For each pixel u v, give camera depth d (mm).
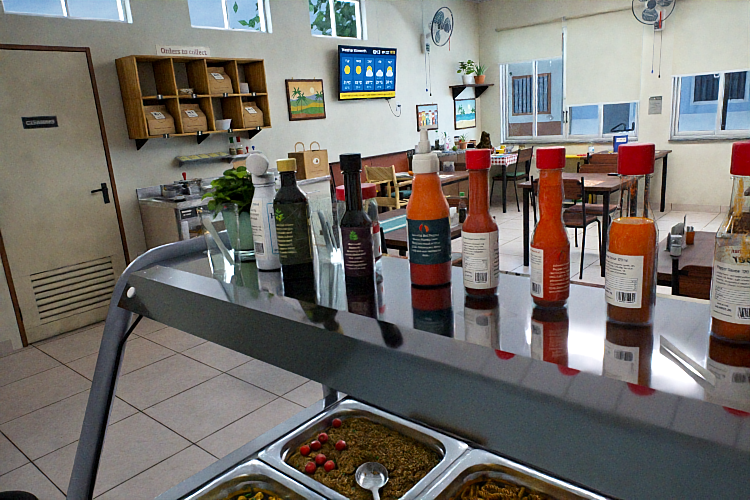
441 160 6836
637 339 500
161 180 4579
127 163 4352
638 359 462
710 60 6210
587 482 397
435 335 541
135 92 4109
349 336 574
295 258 753
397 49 6666
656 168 6862
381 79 6345
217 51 4843
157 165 4539
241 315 688
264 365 3361
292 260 753
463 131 7962
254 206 797
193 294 764
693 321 530
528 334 527
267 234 799
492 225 614
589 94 7135
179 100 4624
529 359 477
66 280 4108
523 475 961
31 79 3799
